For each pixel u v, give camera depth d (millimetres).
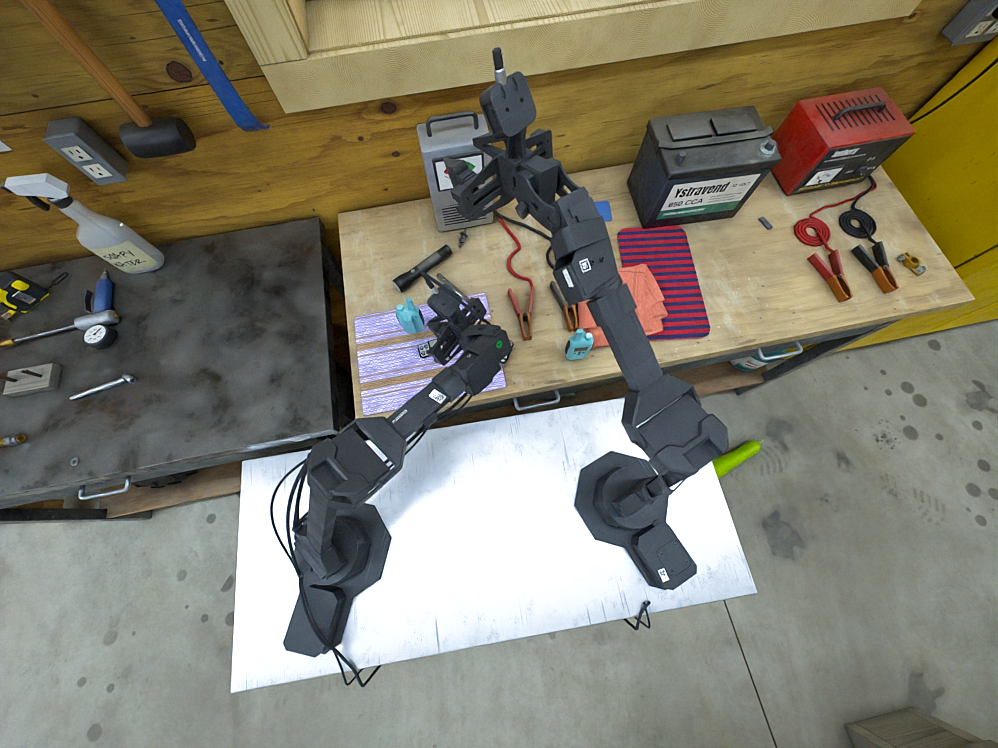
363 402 862
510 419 936
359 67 729
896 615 1474
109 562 1575
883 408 1739
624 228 1008
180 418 860
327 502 521
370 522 854
